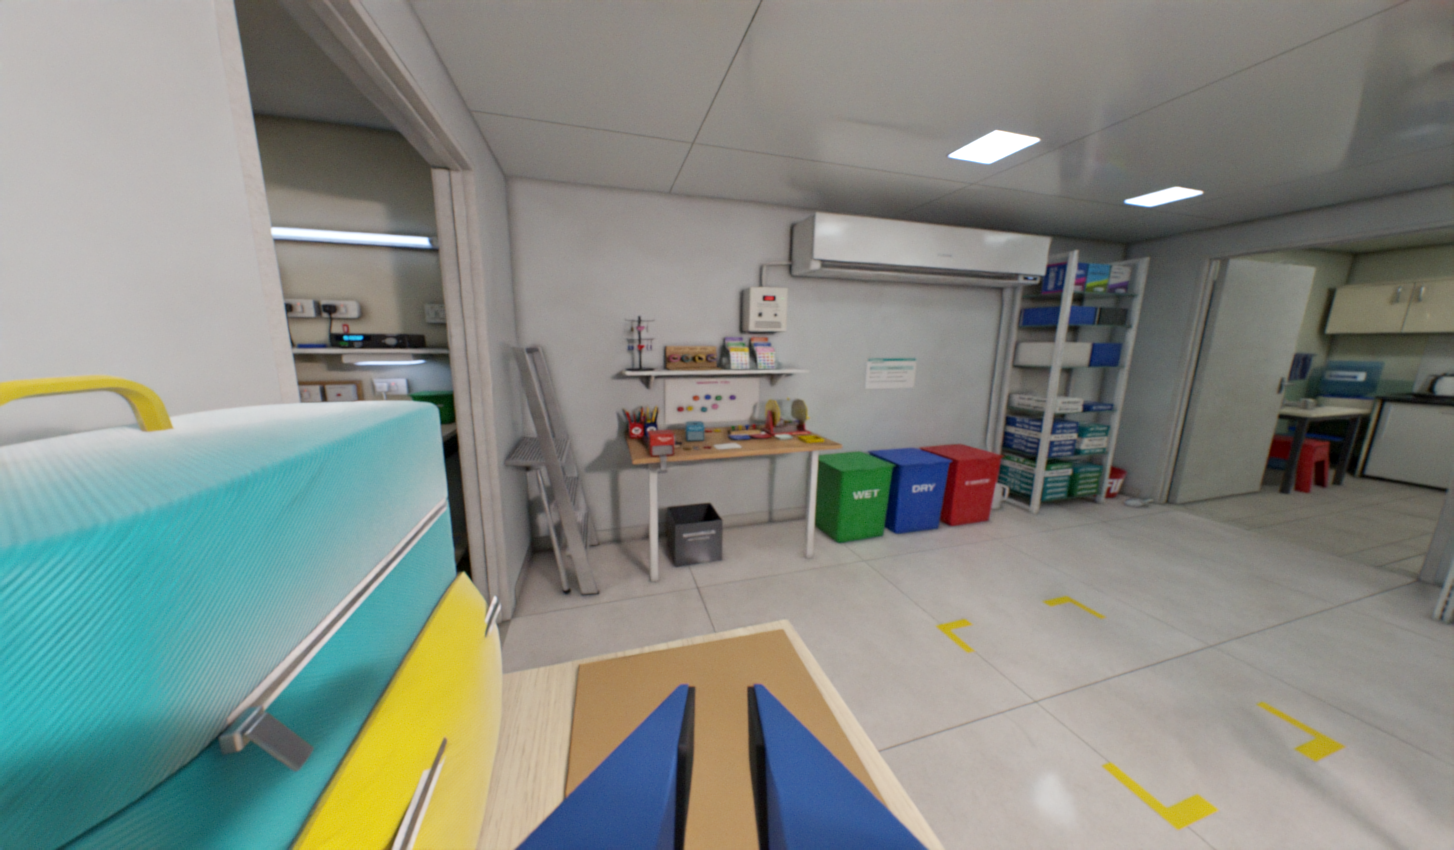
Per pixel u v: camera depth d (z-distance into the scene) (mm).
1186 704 1175
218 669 127
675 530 1840
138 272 322
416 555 262
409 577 251
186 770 118
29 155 262
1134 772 987
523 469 1859
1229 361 2555
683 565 1881
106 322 300
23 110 260
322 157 1538
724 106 1203
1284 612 1586
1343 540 2182
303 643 161
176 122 356
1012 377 2670
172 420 237
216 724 126
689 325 2032
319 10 632
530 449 1683
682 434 1985
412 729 205
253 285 430
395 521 237
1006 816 893
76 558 98
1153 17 865
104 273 299
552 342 1870
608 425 2004
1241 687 1235
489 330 1364
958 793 938
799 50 971
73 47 286
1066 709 1156
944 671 1287
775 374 2152
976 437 2682
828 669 1291
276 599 150
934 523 2265
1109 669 1300
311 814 160
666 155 1521
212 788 124
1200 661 1336
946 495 2321
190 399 359
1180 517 2459
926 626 1492
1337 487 3008
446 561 311
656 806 67
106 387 187
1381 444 3145
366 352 1456
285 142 1503
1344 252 3482
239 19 1037
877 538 2164
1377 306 3266
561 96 1160
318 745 168
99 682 102
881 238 1978
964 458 2248
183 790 117
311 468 170
